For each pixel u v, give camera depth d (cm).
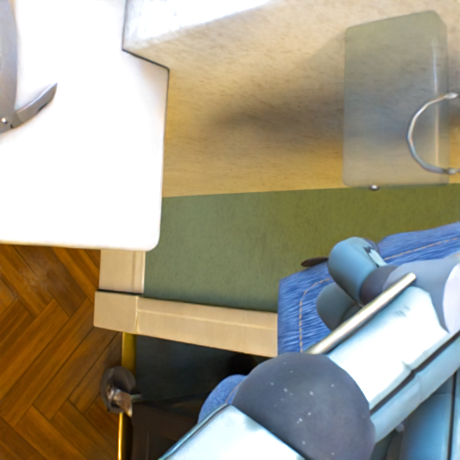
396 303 8.9
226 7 31.6
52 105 32.5
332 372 7.7
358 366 8.0
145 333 127.4
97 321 135.0
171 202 125.1
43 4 31.6
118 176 36.7
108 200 36.1
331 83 42.6
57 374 127.6
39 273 123.9
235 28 33.2
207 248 117.4
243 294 110.7
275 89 45.0
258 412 7.5
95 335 136.6
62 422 128.5
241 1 30.9
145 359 150.1
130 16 37.2
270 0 29.7
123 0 36.6
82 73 34.2
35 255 123.0
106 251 136.6
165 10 34.9
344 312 15.1
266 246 108.0
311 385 7.5
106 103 35.8
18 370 119.4
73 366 131.3
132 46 37.0
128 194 37.4
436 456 8.3
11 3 29.9
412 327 8.5
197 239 119.4
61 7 32.7
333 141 62.7
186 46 36.5
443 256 27.4
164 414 120.3
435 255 27.7
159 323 122.5
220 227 115.6
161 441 127.7
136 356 147.4
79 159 34.2
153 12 35.7
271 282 106.7
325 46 35.2
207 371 170.6
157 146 39.5
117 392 131.7
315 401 7.3
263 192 109.2
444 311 8.4
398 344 8.3
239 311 108.2
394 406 7.8
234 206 113.6
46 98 31.6
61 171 33.1
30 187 31.4
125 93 37.0
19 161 30.8
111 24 35.9
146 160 38.7
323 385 7.5
